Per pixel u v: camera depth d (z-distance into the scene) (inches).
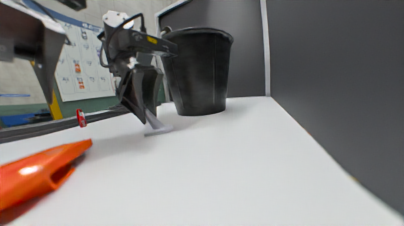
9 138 12.12
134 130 12.38
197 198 3.68
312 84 6.57
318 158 4.65
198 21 35.99
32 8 34.05
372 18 2.81
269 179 4.07
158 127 10.79
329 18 4.32
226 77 16.51
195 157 6.18
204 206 3.36
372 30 2.79
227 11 31.69
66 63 41.13
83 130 14.75
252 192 3.64
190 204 3.47
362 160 3.00
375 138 2.68
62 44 5.91
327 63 4.80
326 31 4.61
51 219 3.00
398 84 2.32
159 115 19.96
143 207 3.42
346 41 3.55
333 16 4.08
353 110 3.39
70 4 5.30
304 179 3.73
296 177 3.90
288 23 10.33
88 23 46.67
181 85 15.02
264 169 4.64
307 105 7.45
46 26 5.07
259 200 3.31
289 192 3.37
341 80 3.94
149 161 6.15
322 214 2.50
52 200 3.64
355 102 3.30
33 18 4.93
